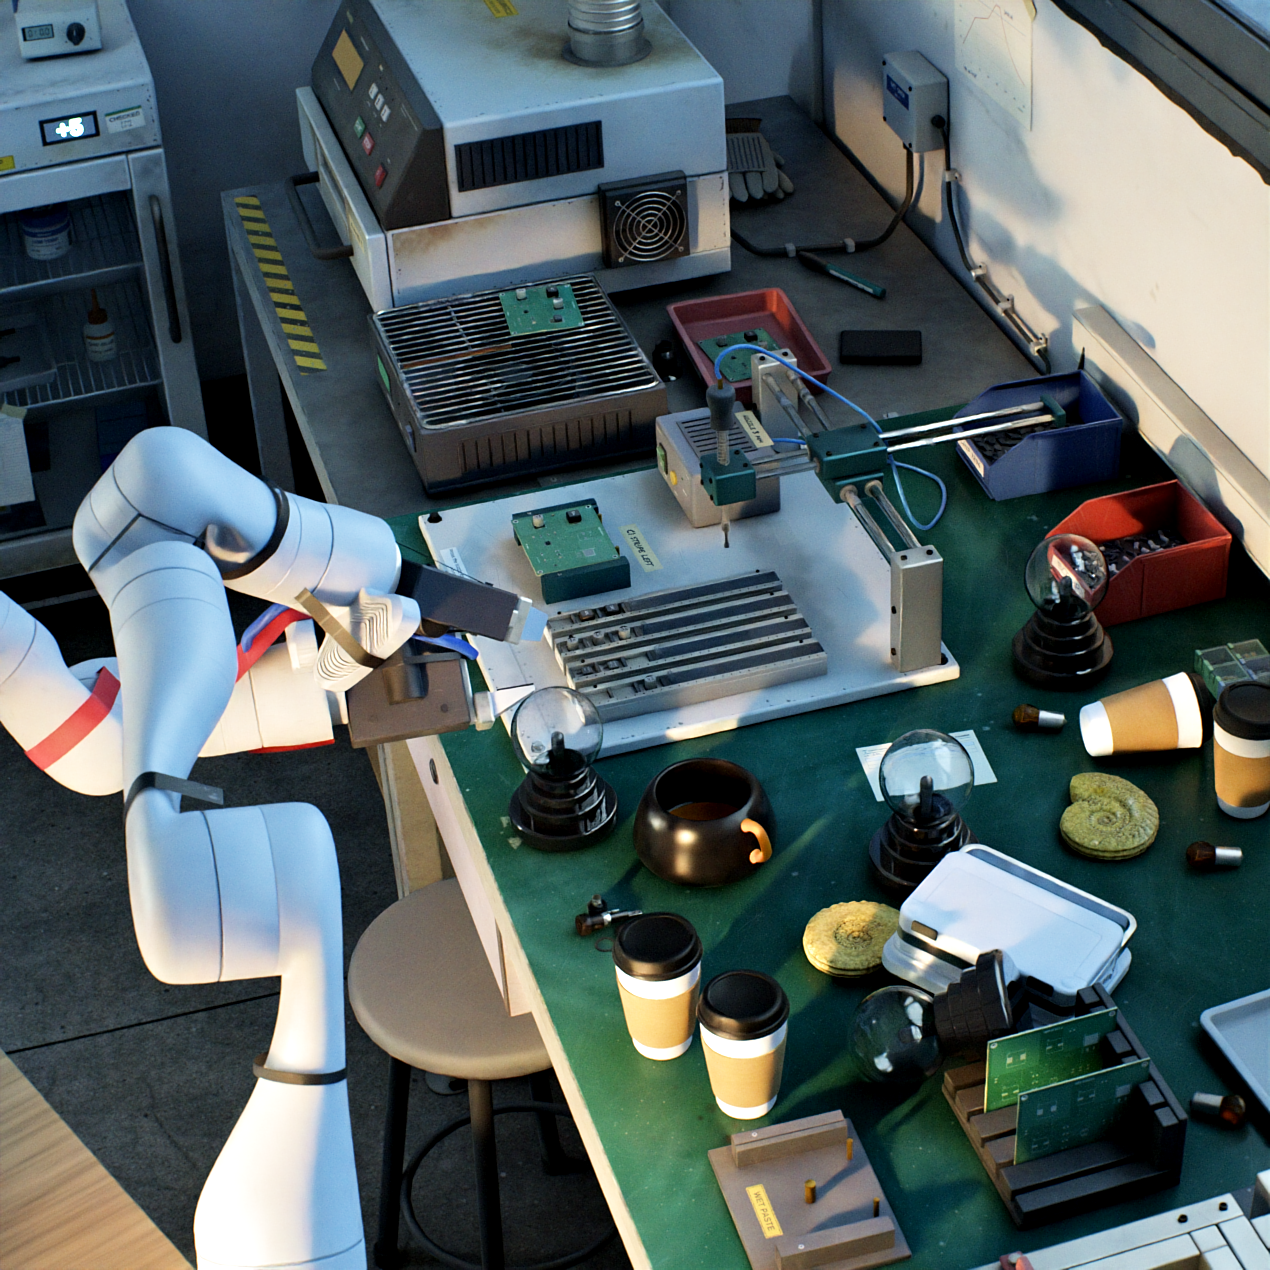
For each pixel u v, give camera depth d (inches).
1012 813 84.51
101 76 131.94
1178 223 95.96
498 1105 108.12
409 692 73.16
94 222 144.63
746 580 94.23
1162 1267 64.69
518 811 84.54
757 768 87.10
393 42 118.40
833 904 81.26
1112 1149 70.95
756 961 79.26
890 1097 74.19
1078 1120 70.62
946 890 77.31
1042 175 107.64
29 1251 78.92
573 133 112.26
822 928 79.19
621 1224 72.69
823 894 81.68
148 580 58.74
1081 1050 72.34
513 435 104.22
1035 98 106.53
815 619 93.12
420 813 107.60
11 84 131.90
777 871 82.70
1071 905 77.14
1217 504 95.03
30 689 70.09
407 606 64.54
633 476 101.66
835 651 91.45
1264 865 81.69
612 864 83.36
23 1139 82.99
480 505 100.44
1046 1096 69.62
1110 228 102.11
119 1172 113.23
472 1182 112.08
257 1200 52.91
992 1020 71.57
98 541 61.47
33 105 130.18
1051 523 98.60
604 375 111.56
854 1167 71.69
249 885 52.45
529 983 79.99
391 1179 104.75
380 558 65.66
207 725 57.18
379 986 96.31
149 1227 79.66
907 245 121.67
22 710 70.33
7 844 132.67
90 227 152.27
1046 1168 70.52
